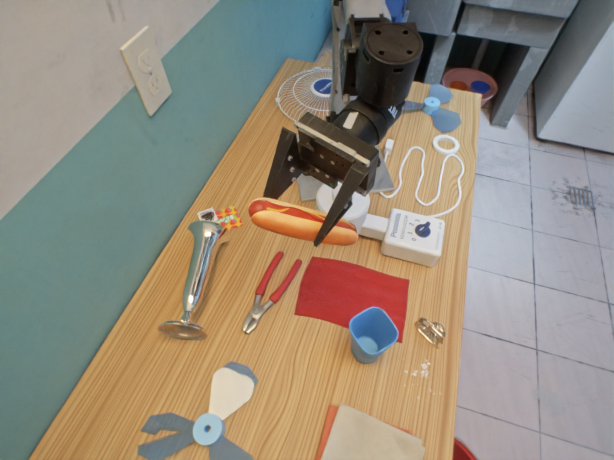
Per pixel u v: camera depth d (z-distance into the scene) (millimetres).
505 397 1337
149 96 586
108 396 585
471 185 853
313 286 699
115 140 548
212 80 768
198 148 783
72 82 454
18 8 374
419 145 928
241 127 966
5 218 416
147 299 680
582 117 1918
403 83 384
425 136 947
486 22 1785
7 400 481
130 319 658
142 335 641
